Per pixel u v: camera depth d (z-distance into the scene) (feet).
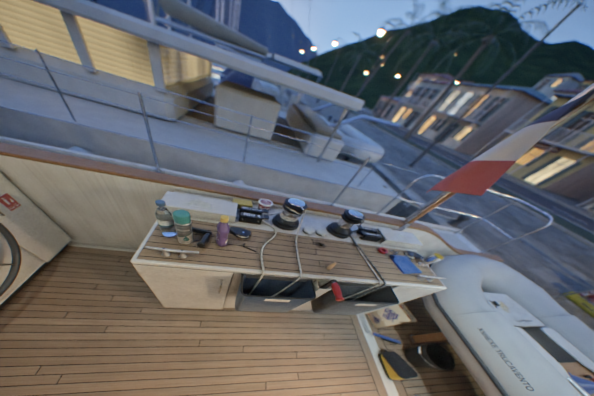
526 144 2.734
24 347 3.460
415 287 3.607
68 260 4.795
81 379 3.357
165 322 4.357
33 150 3.167
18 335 3.554
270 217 3.838
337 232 3.872
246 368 4.123
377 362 4.986
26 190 3.588
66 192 3.655
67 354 3.542
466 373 5.431
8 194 3.379
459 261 5.159
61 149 4.969
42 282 4.290
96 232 4.774
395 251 4.102
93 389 3.308
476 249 7.646
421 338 5.473
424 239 5.479
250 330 4.723
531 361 3.372
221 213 3.206
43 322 3.786
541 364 3.333
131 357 3.752
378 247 4.086
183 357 3.972
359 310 3.681
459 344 4.113
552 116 2.530
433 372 5.189
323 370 4.499
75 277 4.550
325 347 4.908
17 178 3.357
